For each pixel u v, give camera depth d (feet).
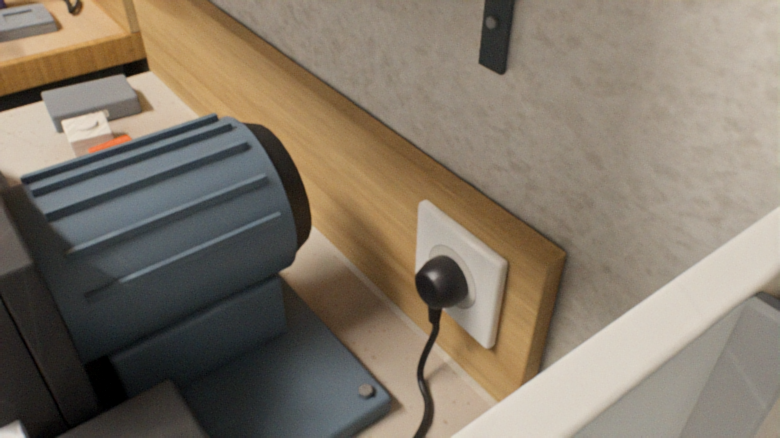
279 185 1.483
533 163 1.334
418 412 1.655
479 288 1.483
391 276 1.879
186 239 1.380
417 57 1.507
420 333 1.852
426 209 1.538
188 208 1.371
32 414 1.202
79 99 2.672
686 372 0.429
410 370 1.754
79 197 1.326
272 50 2.029
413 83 1.558
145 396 1.299
